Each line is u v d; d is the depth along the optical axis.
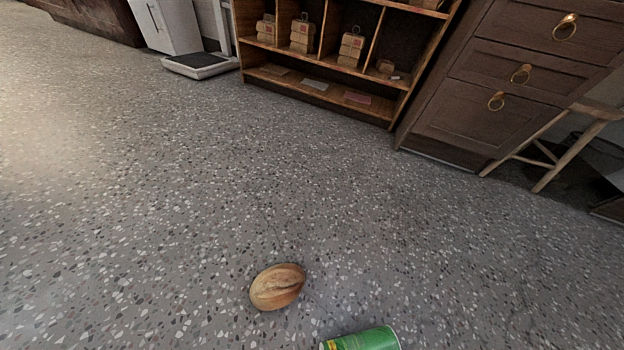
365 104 1.240
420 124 0.913
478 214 0.811
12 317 0.378
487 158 0.959
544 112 0.713
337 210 0.702
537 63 0.637
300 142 0.973
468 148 0.903
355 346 0.387
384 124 1.211
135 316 0.409
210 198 0.649
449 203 0.831
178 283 0.463
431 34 1.003
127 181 0.642
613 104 0.994
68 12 1.484
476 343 0.477
